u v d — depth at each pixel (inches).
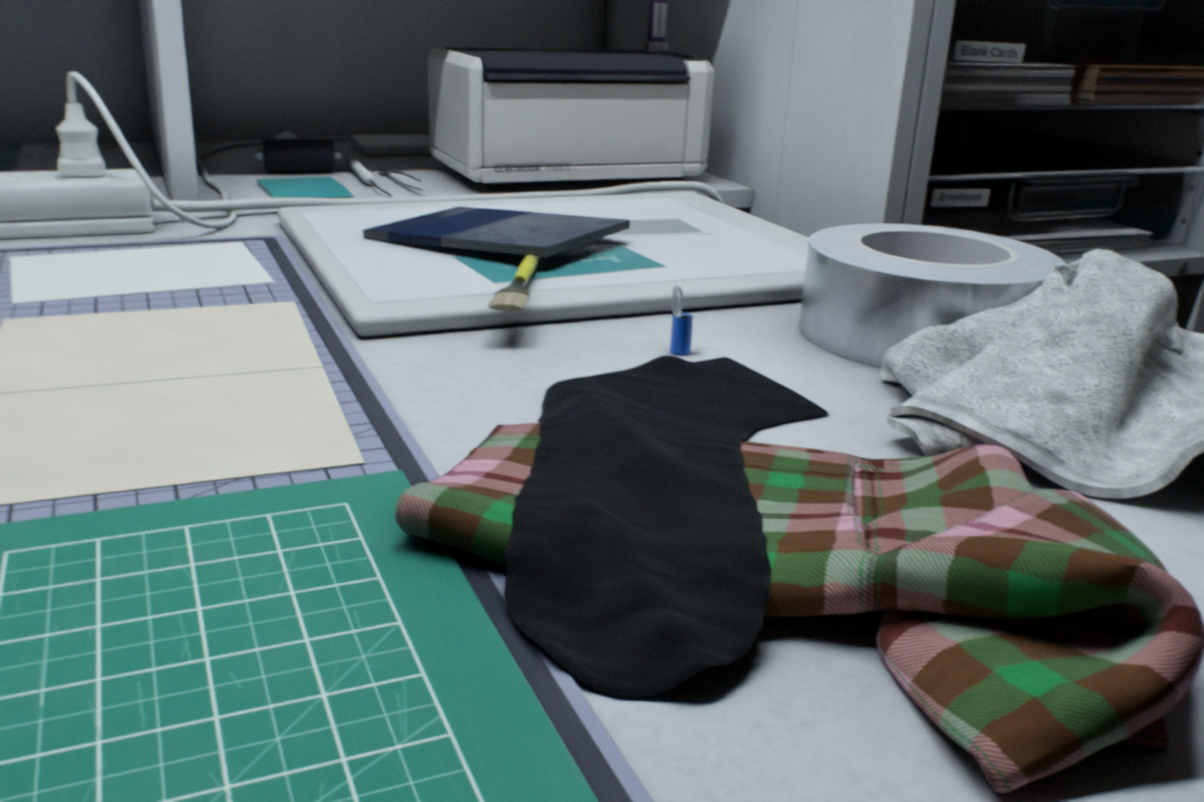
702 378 19.56
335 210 30.15
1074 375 17.46
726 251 27.57
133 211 28.21
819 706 11.00
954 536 12.05
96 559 12.67
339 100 45.58
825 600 11.91
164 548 12.98
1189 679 10.19
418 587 12.41
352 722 10.14
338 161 40.61
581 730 10.30
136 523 13.52
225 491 14.62
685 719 10.71
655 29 40.19
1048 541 11.83
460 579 12.62
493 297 21.37
